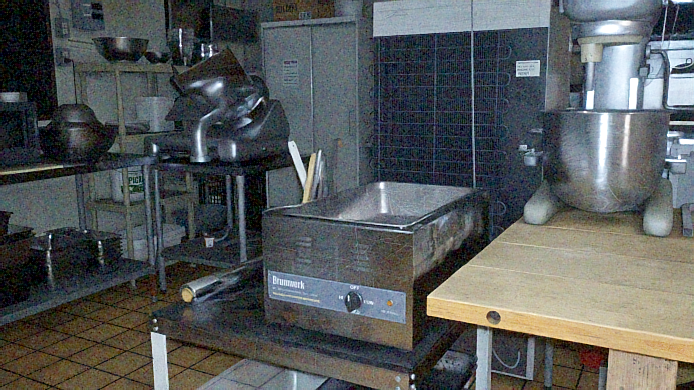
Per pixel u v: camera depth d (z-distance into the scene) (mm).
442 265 1328
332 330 1284
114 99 4024
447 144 2479
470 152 2429
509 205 2421
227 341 1363
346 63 4467
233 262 3403
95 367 2720
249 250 3652
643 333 950
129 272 3377
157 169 3503
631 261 1337
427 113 2529
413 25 2504
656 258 1359
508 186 2411
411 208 1727
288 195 4875
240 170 3210
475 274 1252
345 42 4445
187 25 4509
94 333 3107
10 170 2703
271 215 1331
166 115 4032
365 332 1244
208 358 2804
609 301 1085
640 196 1618
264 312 1480
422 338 1246
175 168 3432
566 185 1658
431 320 1279
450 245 1369
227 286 1614
